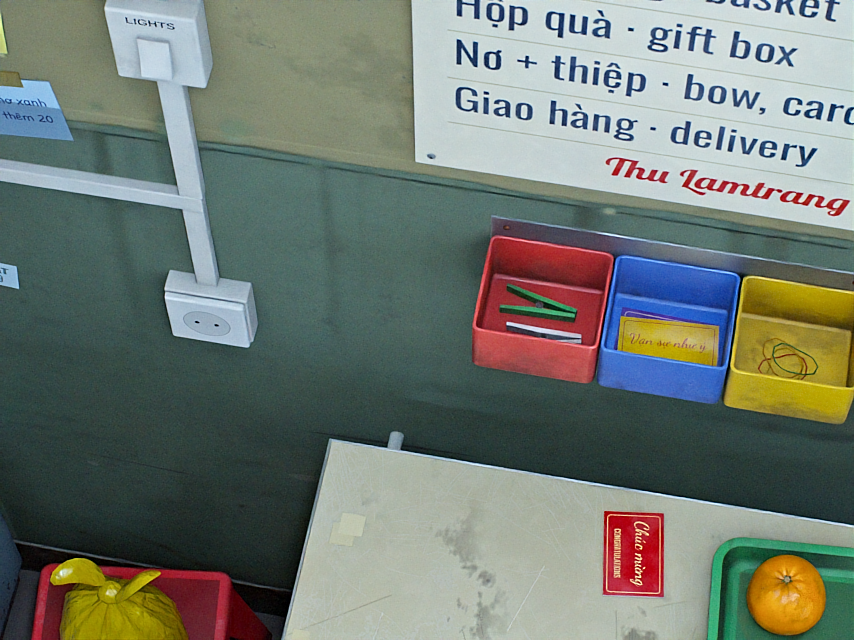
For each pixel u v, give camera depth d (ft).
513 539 7.425
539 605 7.306
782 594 7.060
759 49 5.729
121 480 9.147
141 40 6.092
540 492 7.509
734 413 7.582
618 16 5.724
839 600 7.285
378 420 8.169
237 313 7.403
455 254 7.000
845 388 6.550
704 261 6.735
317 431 8.355
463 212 6.768
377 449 7.597
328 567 7.382
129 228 7.256
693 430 7.753
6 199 7.242
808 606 7.061
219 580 9.266
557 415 7.853
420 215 6.832
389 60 6.145
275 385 8.077
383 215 6.874
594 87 6.024
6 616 10.119
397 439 8.205
